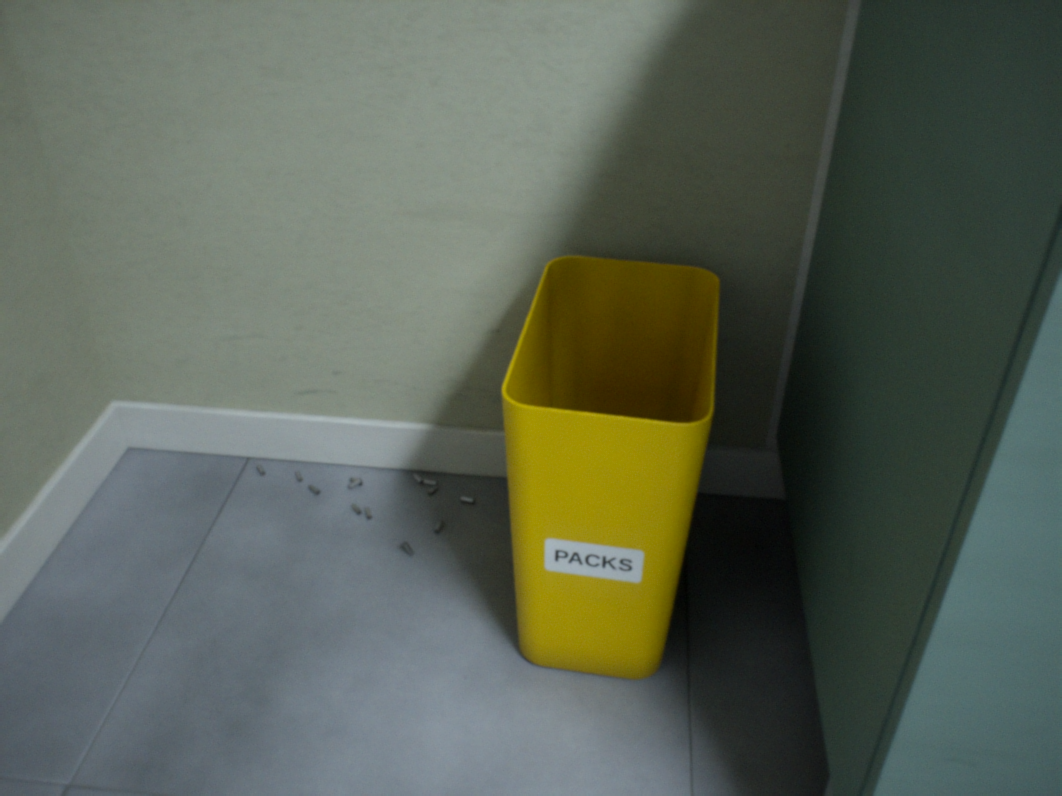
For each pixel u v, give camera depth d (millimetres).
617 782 970
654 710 1041
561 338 1157
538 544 966
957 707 678
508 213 1138
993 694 667
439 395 1295
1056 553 592
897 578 712
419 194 1136
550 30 1017
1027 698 666
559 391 1193
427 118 1084
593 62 1031
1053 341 513
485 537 1253
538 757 992
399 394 1301
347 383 1299
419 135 1096
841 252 970
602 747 1003
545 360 1116
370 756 990
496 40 1028
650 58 1022
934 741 700
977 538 592
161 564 1205
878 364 805
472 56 1040
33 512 1169
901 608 698
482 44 1032
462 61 1044
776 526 1278
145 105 1110
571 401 1207
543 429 878
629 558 955
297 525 1266
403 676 1072
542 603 1017
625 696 1055
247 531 1256
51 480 1214
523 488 927
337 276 1209
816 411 1033
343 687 1059
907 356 727
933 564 638
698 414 1031
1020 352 532
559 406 1205
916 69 758
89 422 1302
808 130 1047
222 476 1344
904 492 710
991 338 568
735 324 1188
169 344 1294
